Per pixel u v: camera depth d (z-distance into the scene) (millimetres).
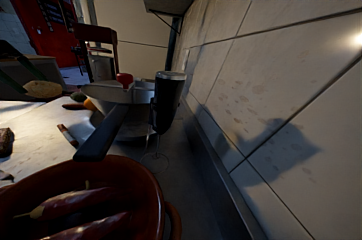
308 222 103
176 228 150
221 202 189
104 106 237
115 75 621
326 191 95
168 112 167
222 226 181
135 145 334
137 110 244
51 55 4096
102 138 129
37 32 3560
